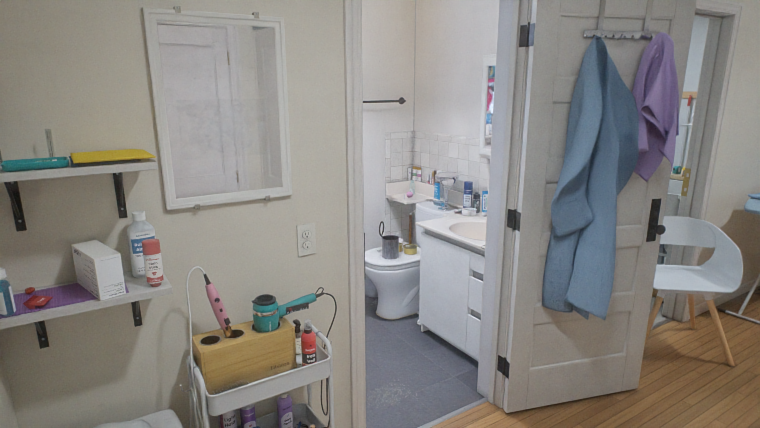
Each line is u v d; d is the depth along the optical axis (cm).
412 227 419.8
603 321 251.3
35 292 128.2
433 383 275.8
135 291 128.9
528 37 206.3
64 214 132.0
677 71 224.4
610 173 207.0
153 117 138.4
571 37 207.7
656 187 237.6
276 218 165.0
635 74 220.2
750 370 286.5
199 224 151.8
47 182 128.4
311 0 155.3
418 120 393.2
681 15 217.7
